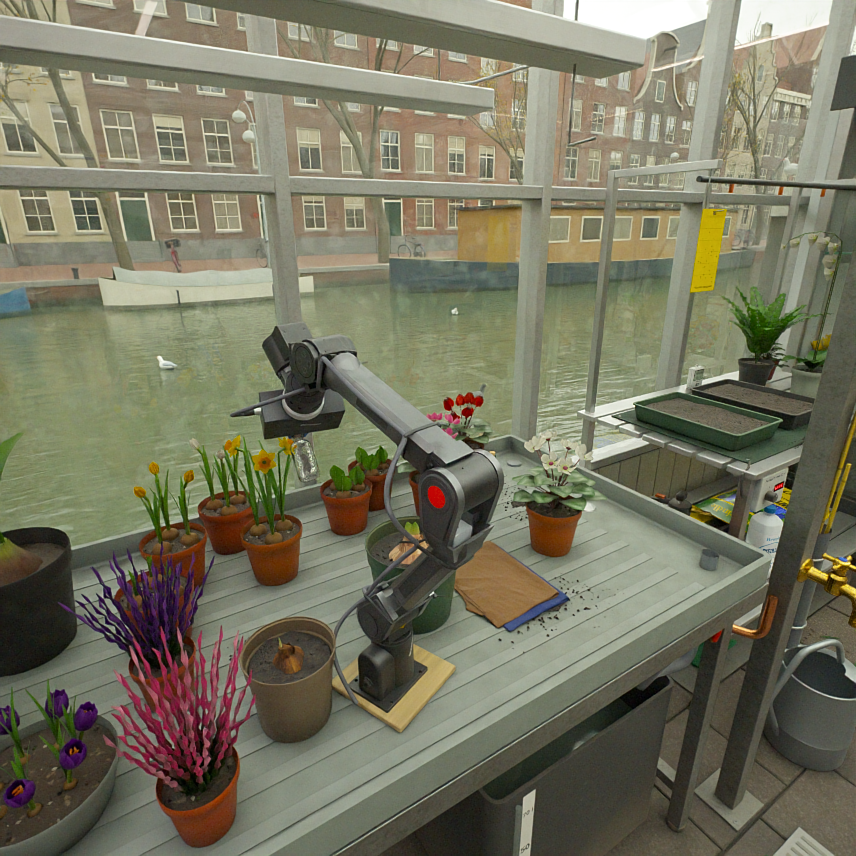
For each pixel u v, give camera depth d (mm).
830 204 2157
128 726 554
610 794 1190
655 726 1212
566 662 870
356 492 1230
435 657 871
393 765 707
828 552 1941
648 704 1158
